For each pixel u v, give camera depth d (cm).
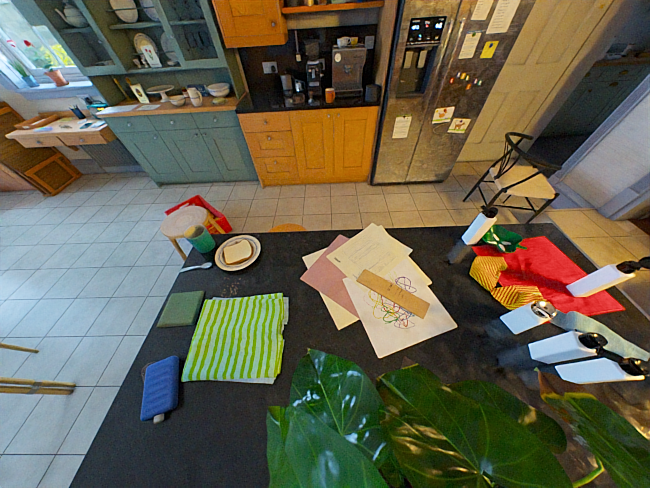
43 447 117.3
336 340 60.8
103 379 137.6
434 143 210.4
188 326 65.5
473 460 17.5
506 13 140.1
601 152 181.2
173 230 133.4
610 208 174.5
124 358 145.3
